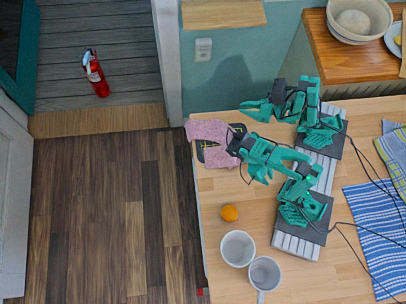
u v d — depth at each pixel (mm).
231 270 880
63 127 2022
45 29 2345
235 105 1916
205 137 1031
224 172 996
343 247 915
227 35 1348
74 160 1941
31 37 2164
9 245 1549
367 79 1145
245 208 952
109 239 1761
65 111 2072
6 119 1674
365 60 1154
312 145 982
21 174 1760
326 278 880
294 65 1425
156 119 2066
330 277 881
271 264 829
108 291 1655
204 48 1339
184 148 1996
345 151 1038
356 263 898
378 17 1156
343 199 972
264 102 960
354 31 1123
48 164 1925
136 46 2308
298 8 1255
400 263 900
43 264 1698
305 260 897
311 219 856
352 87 1234
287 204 895
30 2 2225
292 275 880
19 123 1904
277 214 902
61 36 2323
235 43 1400
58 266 1696
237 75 1628
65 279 1672
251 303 849
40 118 2043
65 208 1822
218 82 1666
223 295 854
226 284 866
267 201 963
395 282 878
